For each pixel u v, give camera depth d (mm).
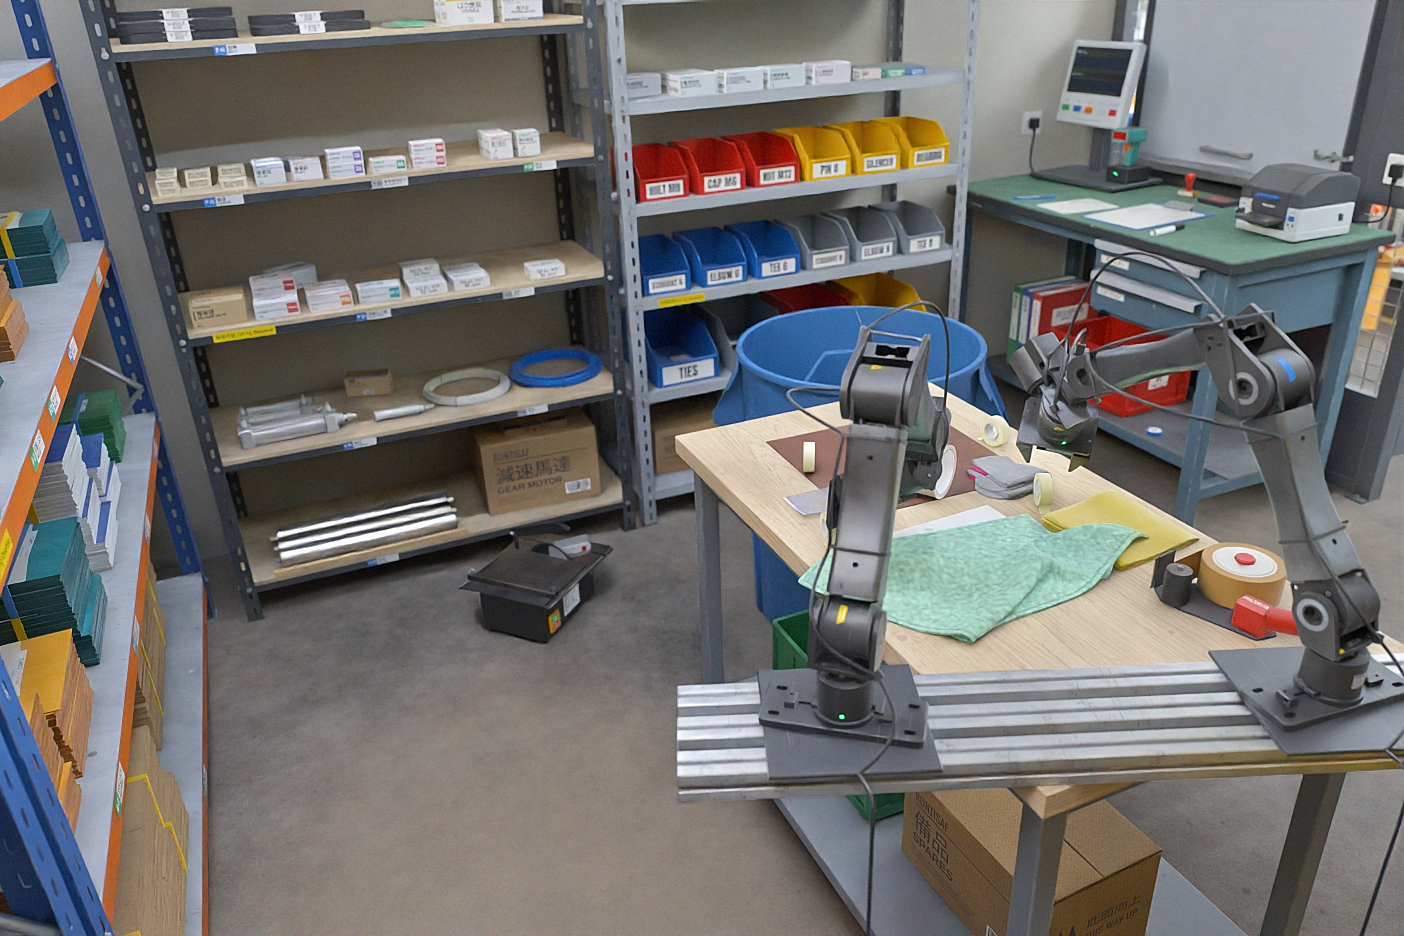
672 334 3620
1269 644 1390
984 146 3936
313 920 2054
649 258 3355
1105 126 3712
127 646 1804
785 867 2129
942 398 1495
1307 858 1524
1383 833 2149
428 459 3534
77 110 2762
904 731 1181
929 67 3417
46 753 1385
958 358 2765
